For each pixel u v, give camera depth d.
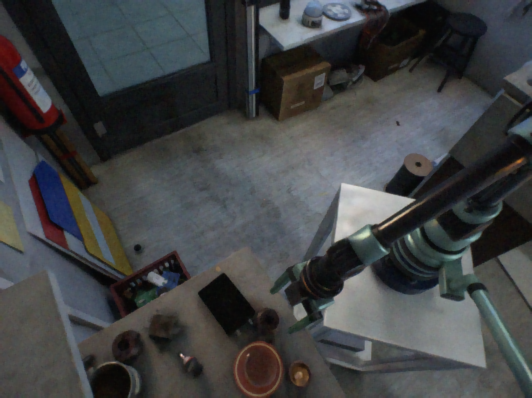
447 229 0.546
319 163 2.076
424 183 1.659
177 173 1.971
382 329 0.728
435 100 2.470
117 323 0.674
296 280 0.529
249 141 2.142
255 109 2.256
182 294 0.713
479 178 0.344
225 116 2.253
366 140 2.206
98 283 1.269
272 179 1.987
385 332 0.725
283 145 2.140
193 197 1.886
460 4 2.438
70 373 0.258
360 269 0.423
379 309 0.752
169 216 1.811
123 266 1.513
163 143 2.092
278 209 1.875
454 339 0.725
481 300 0.522
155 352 0.649
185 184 1.932
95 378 0.572
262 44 1.987
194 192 1.905
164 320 0.655
